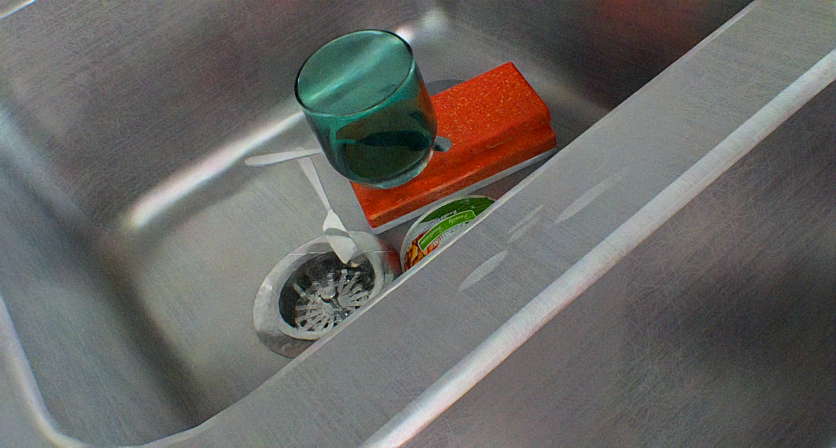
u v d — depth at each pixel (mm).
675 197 244
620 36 535
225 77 655
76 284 471
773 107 258
